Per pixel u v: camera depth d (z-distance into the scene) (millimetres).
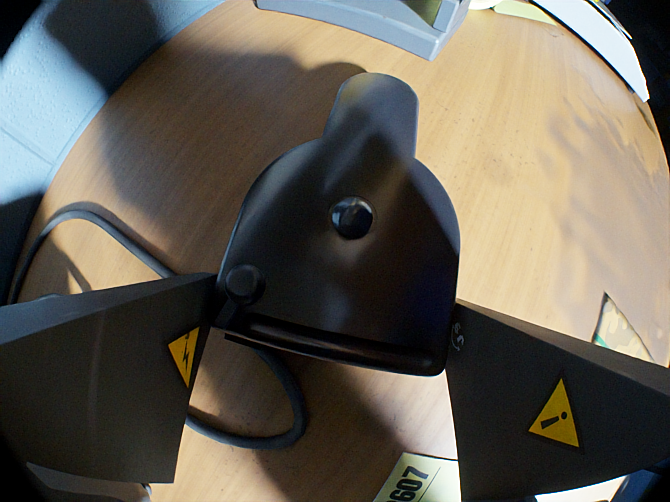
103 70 115
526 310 116
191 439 94
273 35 148
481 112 141
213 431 92
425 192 92
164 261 111
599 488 84
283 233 86
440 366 74
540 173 135
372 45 149
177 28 151
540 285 119
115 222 114
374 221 89
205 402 99
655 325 118
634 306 119
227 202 119
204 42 146
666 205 153
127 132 126
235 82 136
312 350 76
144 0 100
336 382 105
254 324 80
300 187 91
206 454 93
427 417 103
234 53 143
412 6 136
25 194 97
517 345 51
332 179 92
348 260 84
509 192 129
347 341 79
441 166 129
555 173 136
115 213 115
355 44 148
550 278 120
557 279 120
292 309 79
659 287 127
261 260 83
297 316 78
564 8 176
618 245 129
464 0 102
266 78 137
